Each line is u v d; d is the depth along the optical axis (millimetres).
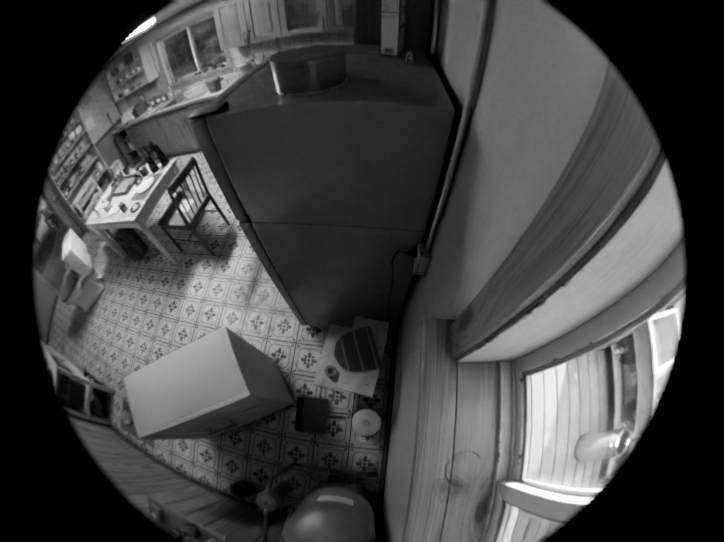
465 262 505
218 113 501
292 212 814
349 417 1560
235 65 2479
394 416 1371
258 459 1383
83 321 1829
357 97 492
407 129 527
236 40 1938
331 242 938
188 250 2276
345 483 1093
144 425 815
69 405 910
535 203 248
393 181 668
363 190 708
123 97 2249
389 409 1582
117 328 1828
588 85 117
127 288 2062
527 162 259
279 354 1783
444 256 683
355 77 570
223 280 2097
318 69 464
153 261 2225
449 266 626
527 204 267
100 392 1364
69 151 1745
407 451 819
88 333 1762
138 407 858
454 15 433
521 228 284
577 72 124
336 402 1613
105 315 1891
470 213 484
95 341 1727
